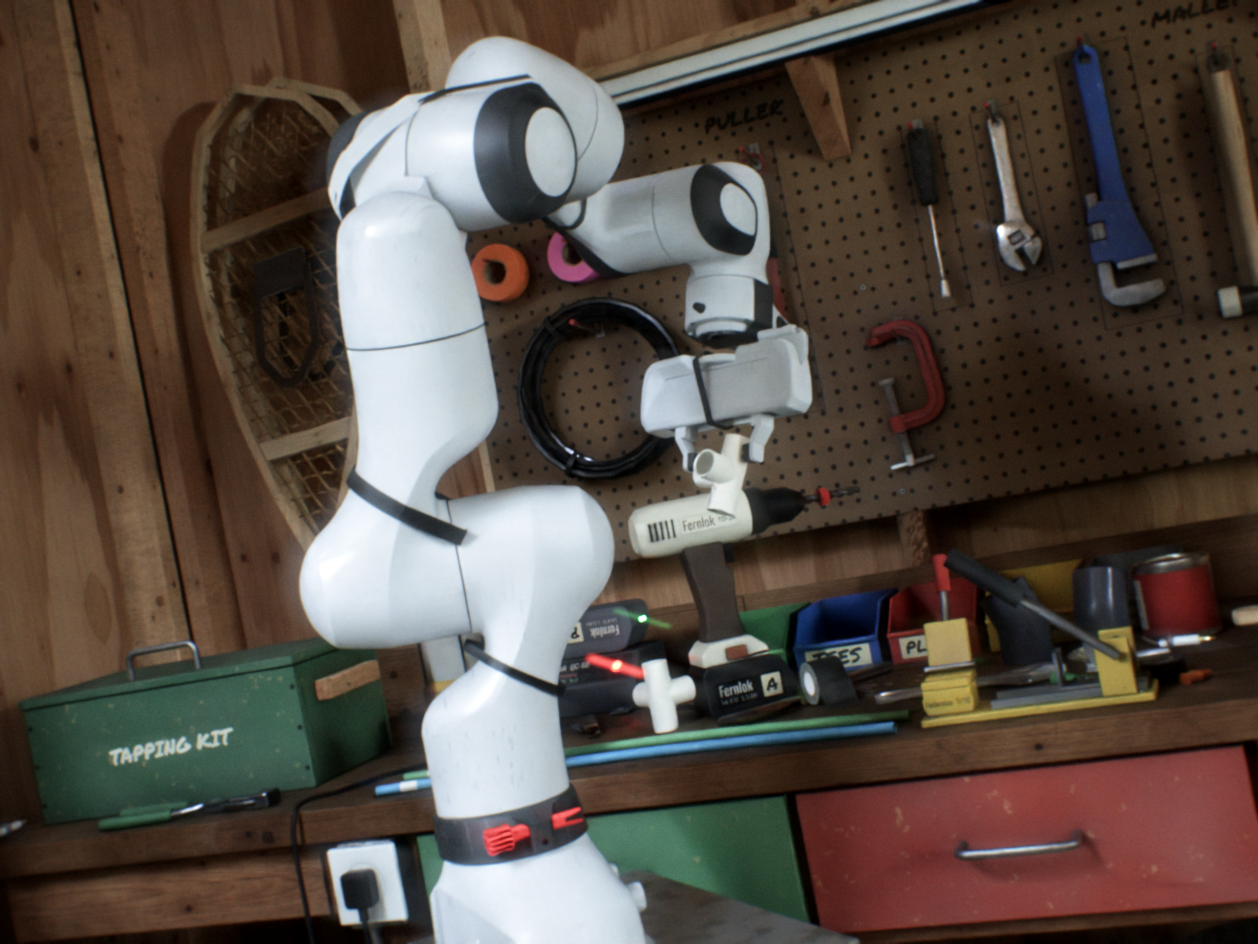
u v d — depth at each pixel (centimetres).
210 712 196.2
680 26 233.2
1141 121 202.4
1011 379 210.1
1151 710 144.7
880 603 204.9
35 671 238.4
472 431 122.9
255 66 259.2
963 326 211.9
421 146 123.6
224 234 257.2
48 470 248.7
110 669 253.6
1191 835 145.1
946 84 210.7
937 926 156.0
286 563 263.0
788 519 190.6
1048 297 207.8
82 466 256.1
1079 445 207.6
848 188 216.2
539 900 119.6
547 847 122.8
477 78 131.0
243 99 260.4
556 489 129.0
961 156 210.6
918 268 213.6
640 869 154.5
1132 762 146.6
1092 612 178.2
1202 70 199.4
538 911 118.8
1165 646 173.0
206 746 196.6
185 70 264.0
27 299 251.2
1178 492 212.7
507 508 126.5
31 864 191.9
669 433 169.6
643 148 226.3
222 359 254.9
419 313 119.5
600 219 161.8
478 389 123.1
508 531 125.2
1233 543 201.1
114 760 200.5
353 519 124.1
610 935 118.8
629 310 223.9
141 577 258.1
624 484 230.6
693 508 186.6
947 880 153.4
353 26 252.4
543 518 126.0
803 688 183.9
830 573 230.3
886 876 155.5
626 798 163.6
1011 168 207.4
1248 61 197.5
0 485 238.6
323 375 249.4
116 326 256.9
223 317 256.7
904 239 214.0
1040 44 206.2
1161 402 203.6
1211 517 211.4
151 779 199.1
